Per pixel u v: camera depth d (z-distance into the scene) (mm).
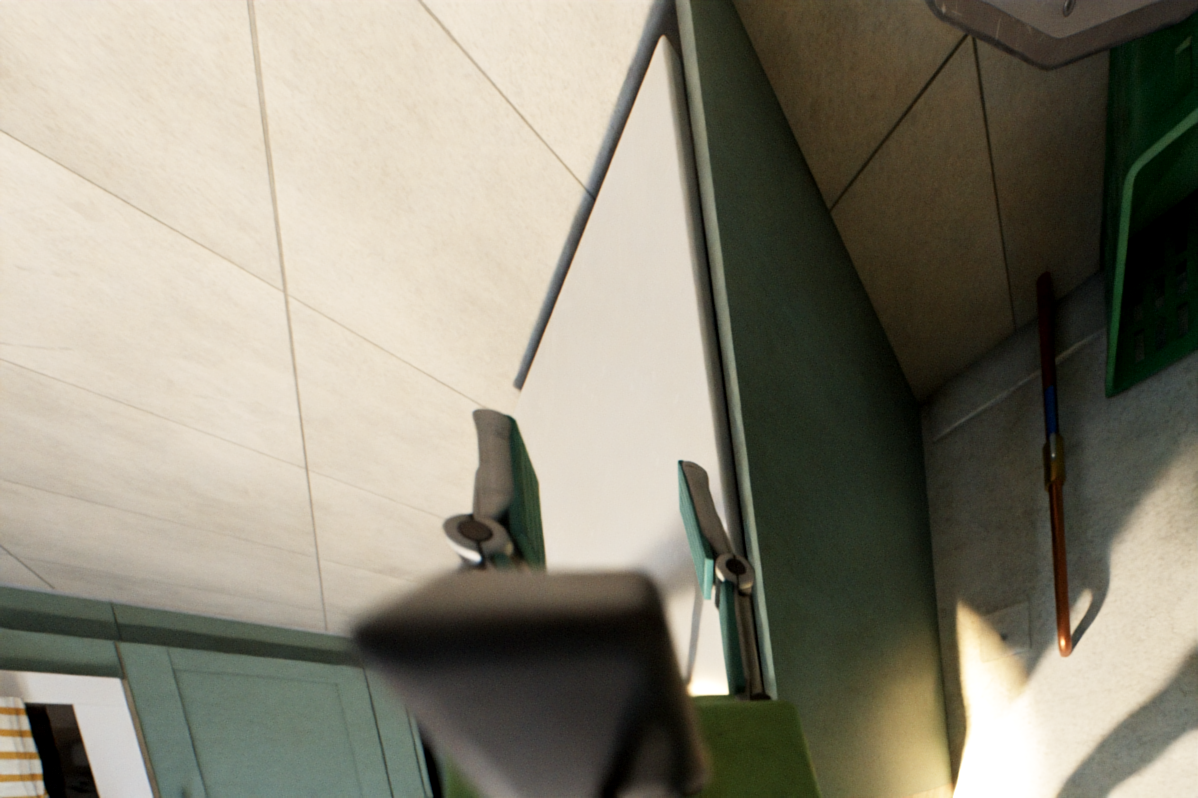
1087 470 635
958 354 684
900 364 690
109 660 1051
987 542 741
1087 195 504
